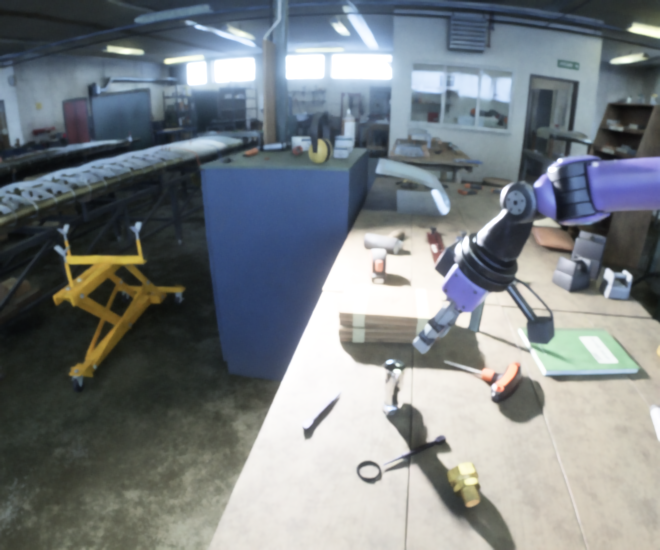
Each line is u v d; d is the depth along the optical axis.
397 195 1.887
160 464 1.357
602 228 3.882
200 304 2.536
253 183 1.474
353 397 0.606
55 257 3.288
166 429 1.527
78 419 1.517
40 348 1.972
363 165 1.857
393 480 0.462
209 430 1.544
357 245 1.238
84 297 1.672
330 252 1.543
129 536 1.067
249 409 1.675
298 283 1.623
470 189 2.147
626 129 3.134
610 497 0.411
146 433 1.494
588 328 0.770
